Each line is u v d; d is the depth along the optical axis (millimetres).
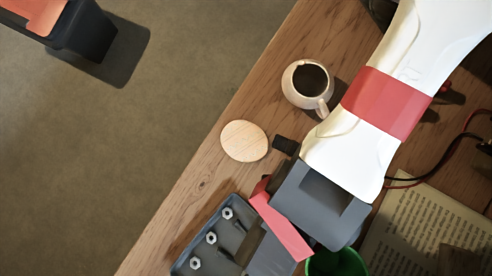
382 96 268
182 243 626
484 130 580
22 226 1587
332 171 288
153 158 1552
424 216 562
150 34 1721
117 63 1714
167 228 638
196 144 1531
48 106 1725
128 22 1763
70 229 1540
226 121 669
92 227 1524
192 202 641
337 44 666
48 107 1724
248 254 359
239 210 619
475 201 557
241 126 653
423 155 588
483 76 602
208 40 1651
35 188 1624
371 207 278
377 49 301
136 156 1570
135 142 1588
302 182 302
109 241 1493
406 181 580
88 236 1517
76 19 1331
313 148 294
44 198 1602
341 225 288
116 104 1656
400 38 265
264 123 654
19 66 1822
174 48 1675
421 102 261
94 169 1592
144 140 1582
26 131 1712
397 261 553
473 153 575
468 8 245
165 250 628
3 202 1636
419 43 258
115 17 1786
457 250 517
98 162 1597
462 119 591
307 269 490
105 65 1724
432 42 255
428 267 543
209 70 1610
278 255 338
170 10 1734
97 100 1682
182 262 615
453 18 249
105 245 1492
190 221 633
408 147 596
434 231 554
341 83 646
